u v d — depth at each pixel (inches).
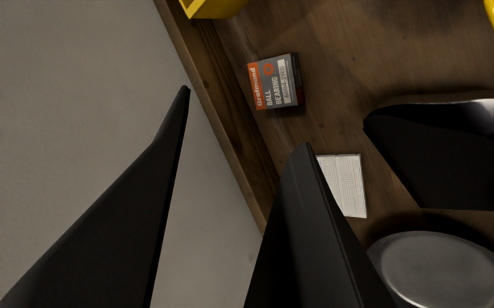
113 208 2.08
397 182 12.03
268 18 12.41
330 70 11.79
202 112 13.32
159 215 2.25
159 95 11.63
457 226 11.37
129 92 10.59
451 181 7.84
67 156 8.48
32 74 8.27
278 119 14.12
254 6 12.56
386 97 11.00
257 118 14.82
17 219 7.25
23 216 7.36
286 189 4.49
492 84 9.11
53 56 8.83
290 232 4.14
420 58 9.91
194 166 12.19
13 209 7.24
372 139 9.59
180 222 10.99
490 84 9.14
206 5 10.84
